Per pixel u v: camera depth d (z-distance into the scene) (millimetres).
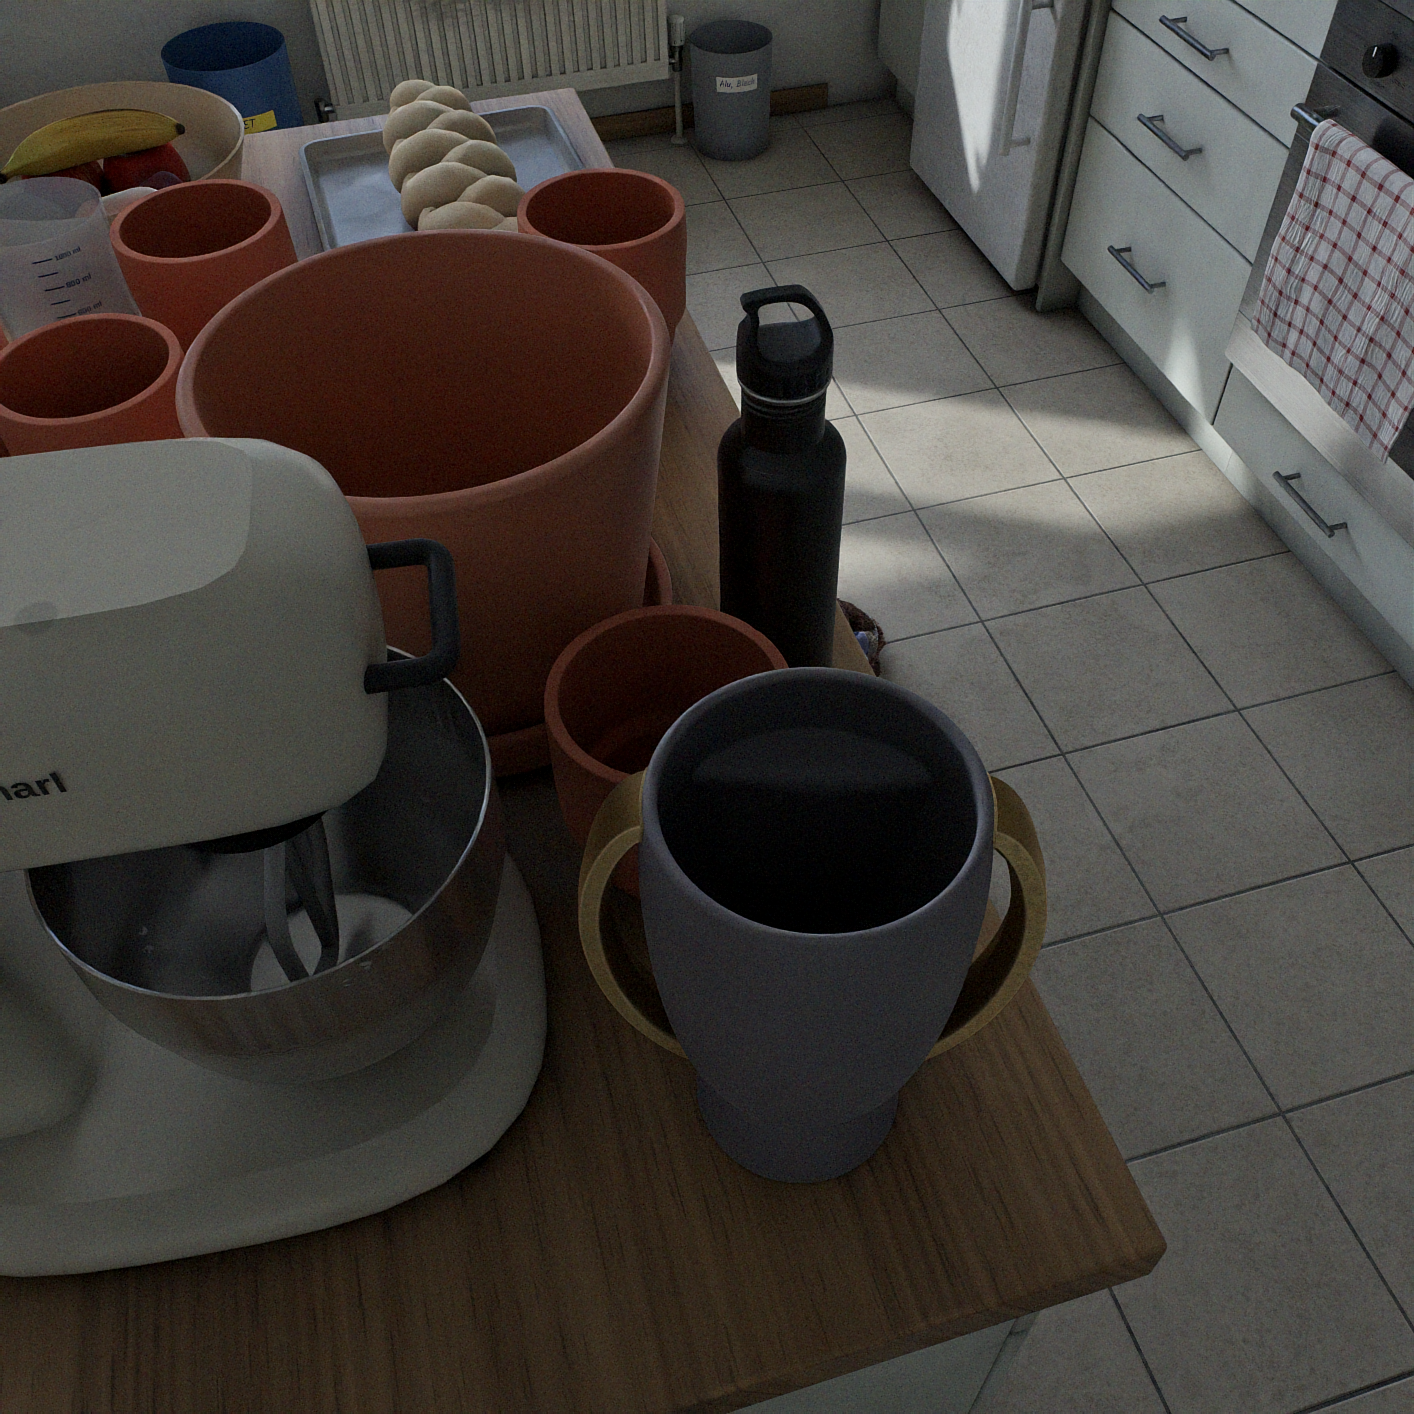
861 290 2861
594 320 795
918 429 2531
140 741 448
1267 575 2244
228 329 743
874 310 2808
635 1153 659
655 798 494
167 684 434
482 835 564
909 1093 678
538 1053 671
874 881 615
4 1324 611
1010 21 2530
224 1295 618
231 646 433
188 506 458
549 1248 629
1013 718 2042
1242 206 2101
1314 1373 1418
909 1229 632
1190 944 1771
